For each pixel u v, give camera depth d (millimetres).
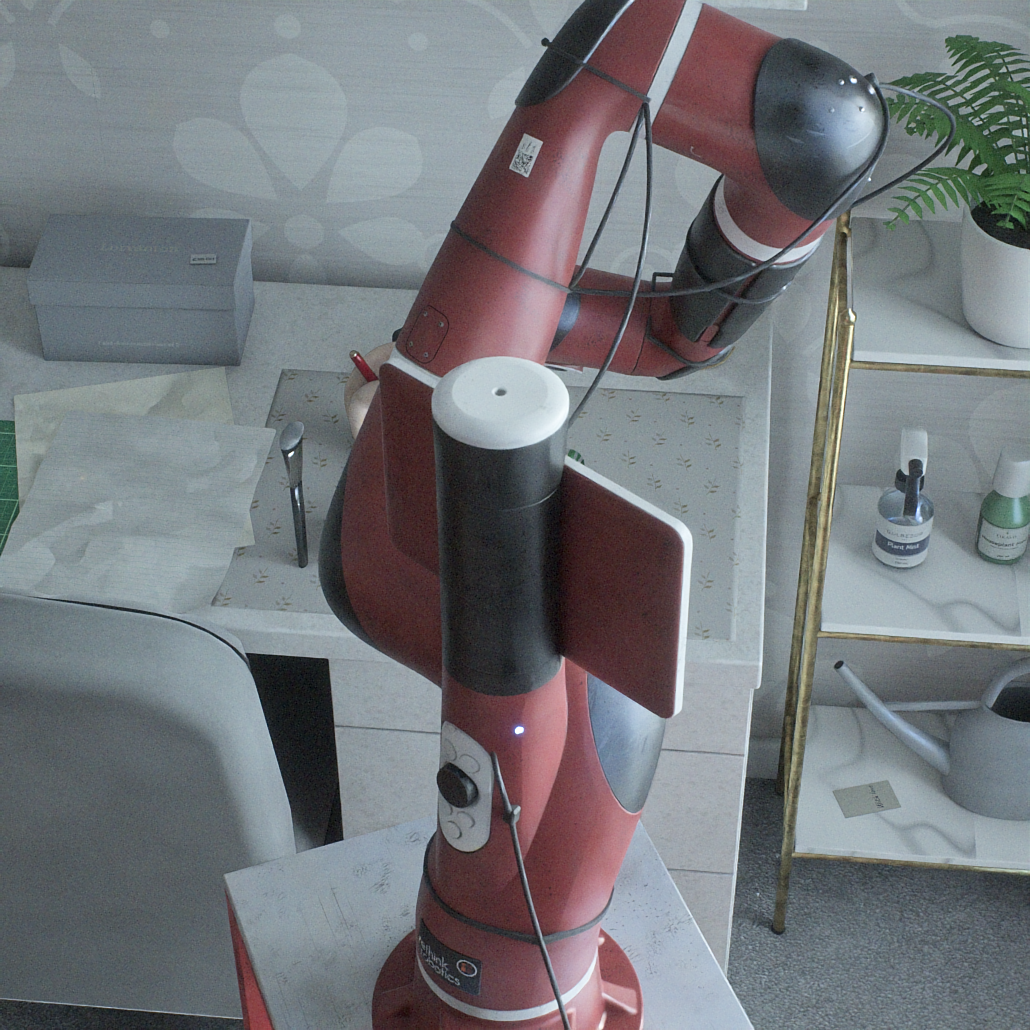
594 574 1379
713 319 1809
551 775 1507
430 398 1414
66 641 1910
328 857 1846
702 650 2001
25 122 2358
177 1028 2596
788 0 1933
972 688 2763
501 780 1476
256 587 2064
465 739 1475
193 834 2059
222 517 2137
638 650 1389
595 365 1943
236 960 1893
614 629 1394
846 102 1536
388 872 1833
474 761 1481
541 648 1425
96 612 1939
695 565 2085
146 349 2310
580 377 2303
